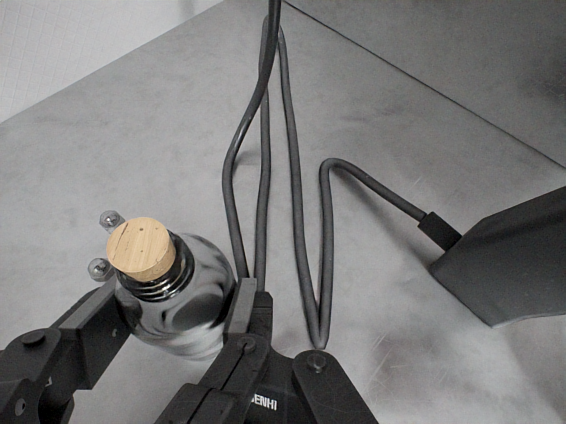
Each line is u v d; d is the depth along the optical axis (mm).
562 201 119
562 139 219
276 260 192
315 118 242
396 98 254
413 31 240
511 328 180
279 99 249
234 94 250
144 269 83
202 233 198
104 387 160
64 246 191
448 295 187
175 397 69
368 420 71
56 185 209
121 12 285
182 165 219
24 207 202
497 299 160
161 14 312
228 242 196
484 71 225
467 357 173
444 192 217
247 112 212
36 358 85
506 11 195
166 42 273
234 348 91
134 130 231
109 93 246
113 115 236
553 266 125
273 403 86
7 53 244
